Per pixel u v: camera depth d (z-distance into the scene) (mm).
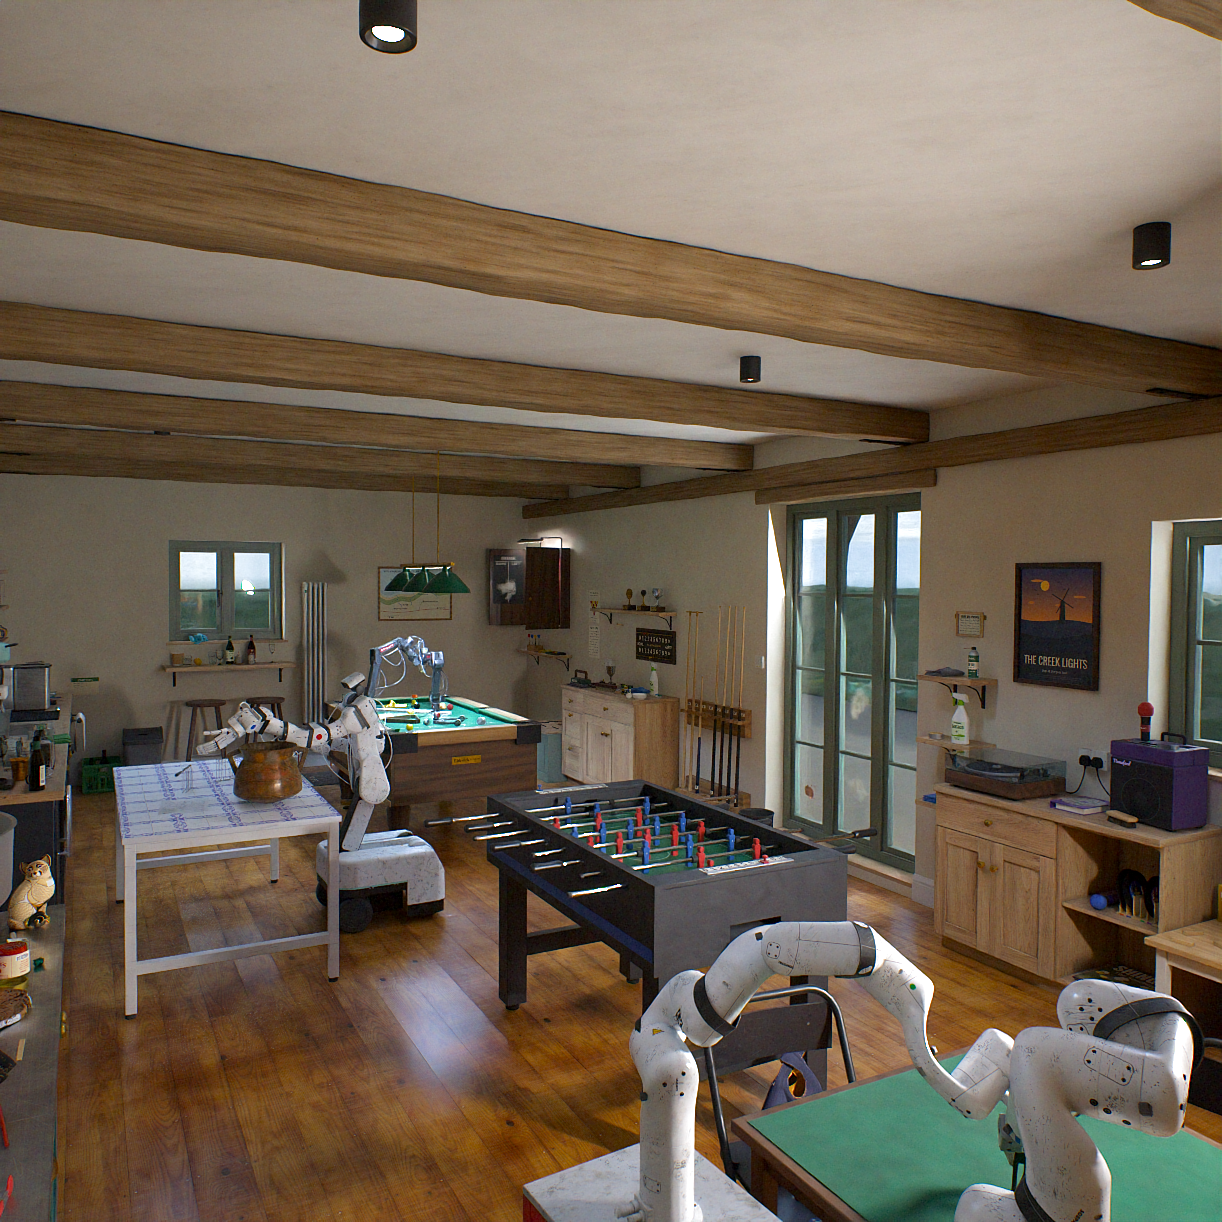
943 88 1898
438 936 5005
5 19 1685
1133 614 4443
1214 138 2104
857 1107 2031
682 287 2768
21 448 6218
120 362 3594
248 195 2218
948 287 3186
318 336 3897
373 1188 2941
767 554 6813
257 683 9217
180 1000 4231
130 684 8709
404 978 4479
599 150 2184
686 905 3024
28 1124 1626
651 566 8203
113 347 3569
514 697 10457
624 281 2682
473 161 2247
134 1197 2891
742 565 7072
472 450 6006
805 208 2517
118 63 1828
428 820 3887
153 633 8784
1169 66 1812
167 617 8834
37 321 3455
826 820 6519
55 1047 1891
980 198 2443
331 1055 3755
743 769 7081
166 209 2141
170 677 8861
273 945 4305
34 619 8346
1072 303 3360
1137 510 4422
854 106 1973
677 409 4714
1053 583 4792
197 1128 3253
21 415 4843
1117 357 3678
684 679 7767
